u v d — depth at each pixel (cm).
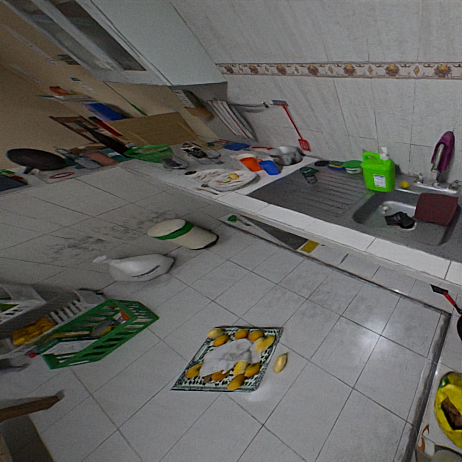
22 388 93.9
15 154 100.0
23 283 107.2
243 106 101.0
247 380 95.4
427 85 63.2
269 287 135.6
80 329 114.7
